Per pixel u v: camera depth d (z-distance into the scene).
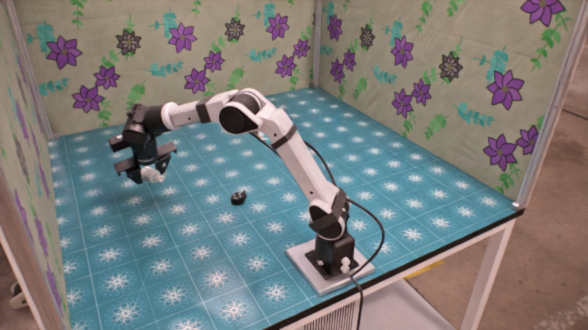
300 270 0.917
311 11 1.761
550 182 2.752
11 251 0.490
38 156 1.035
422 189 1.211
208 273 0.918
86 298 0.853
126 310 0.829
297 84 1.890
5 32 1.032
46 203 0.941
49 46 1.343
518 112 1.091
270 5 1.658
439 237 1.029
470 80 1.198
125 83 1.514
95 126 1.528
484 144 1.208
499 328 1.762
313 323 1.254
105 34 1.410
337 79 1.782
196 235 1.027
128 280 0.897
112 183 1.222
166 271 0.922
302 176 0.822
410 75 1.401
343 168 1.308
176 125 0.858
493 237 1.203
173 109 0.863
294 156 0.805
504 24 1.066
